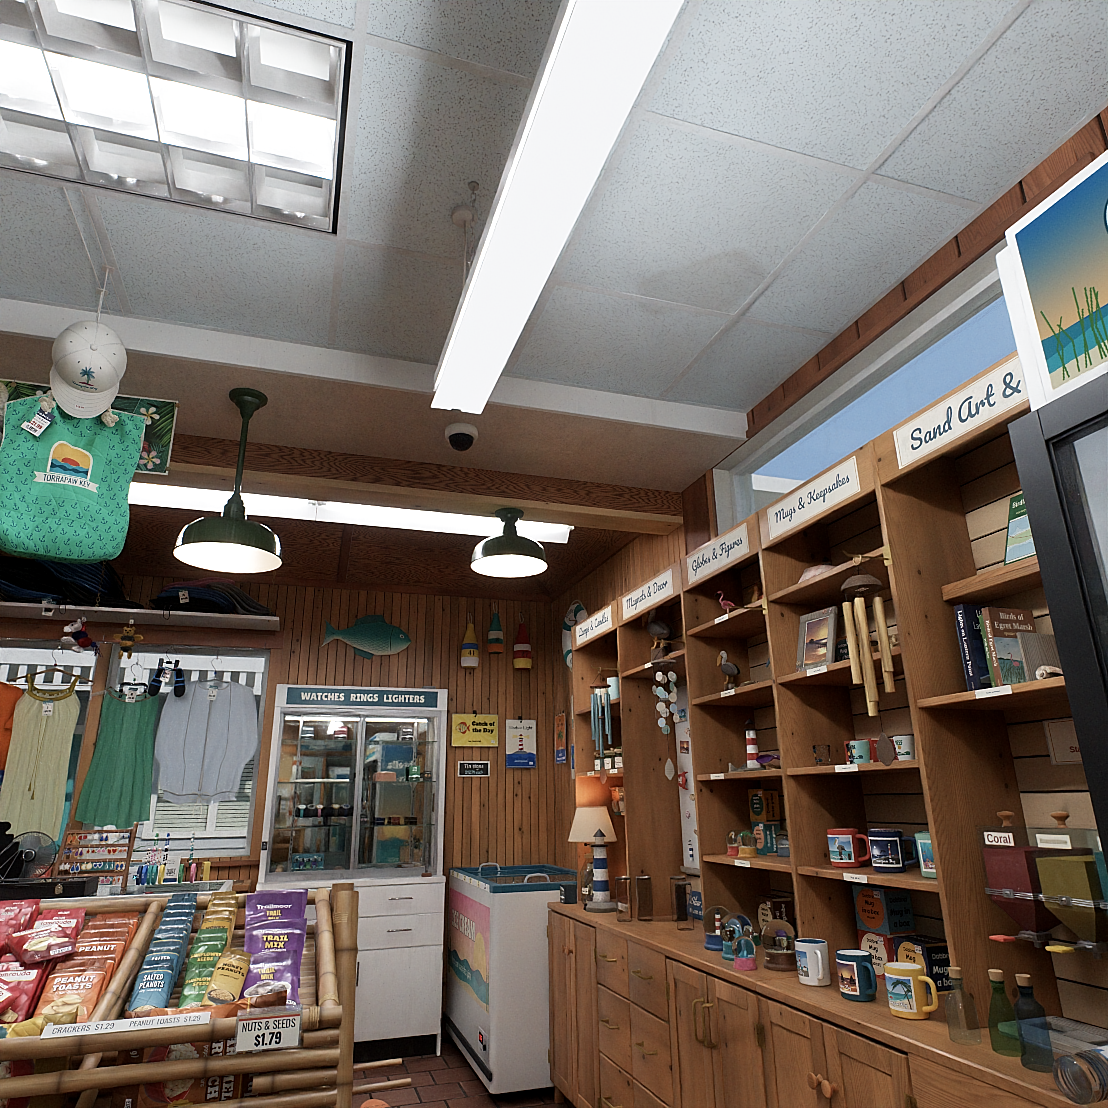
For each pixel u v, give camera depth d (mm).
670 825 3228
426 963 4067
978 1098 1338
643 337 2545
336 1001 1289
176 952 1445
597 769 3731
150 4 1515
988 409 1621
